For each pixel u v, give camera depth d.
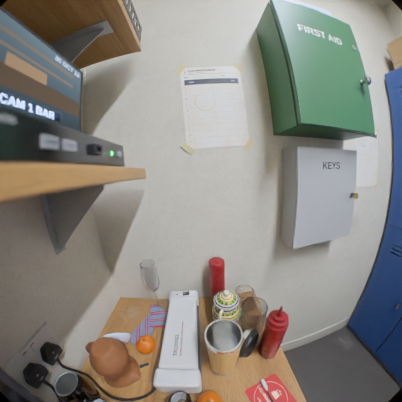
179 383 0.203
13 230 0.190
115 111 0.429
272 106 0.427
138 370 0.258
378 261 0.562
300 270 0.565
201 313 0.472
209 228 0.512
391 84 0.359
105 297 0.467
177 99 0.431
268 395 0.182
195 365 0.247
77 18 0.163
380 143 0.465
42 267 0.247
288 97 0.335
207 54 0.400
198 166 0.473
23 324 0.153
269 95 0.428
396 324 0.345
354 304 0.666
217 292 0.471
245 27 0.375
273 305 0.599
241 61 0.407
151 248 0.521
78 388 0.137
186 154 0.465
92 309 0.380
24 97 0.122
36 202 0.257
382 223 0.549
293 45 0.268
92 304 0.388
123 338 0.310
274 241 0.531
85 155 0.174
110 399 0.172
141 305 0.512
